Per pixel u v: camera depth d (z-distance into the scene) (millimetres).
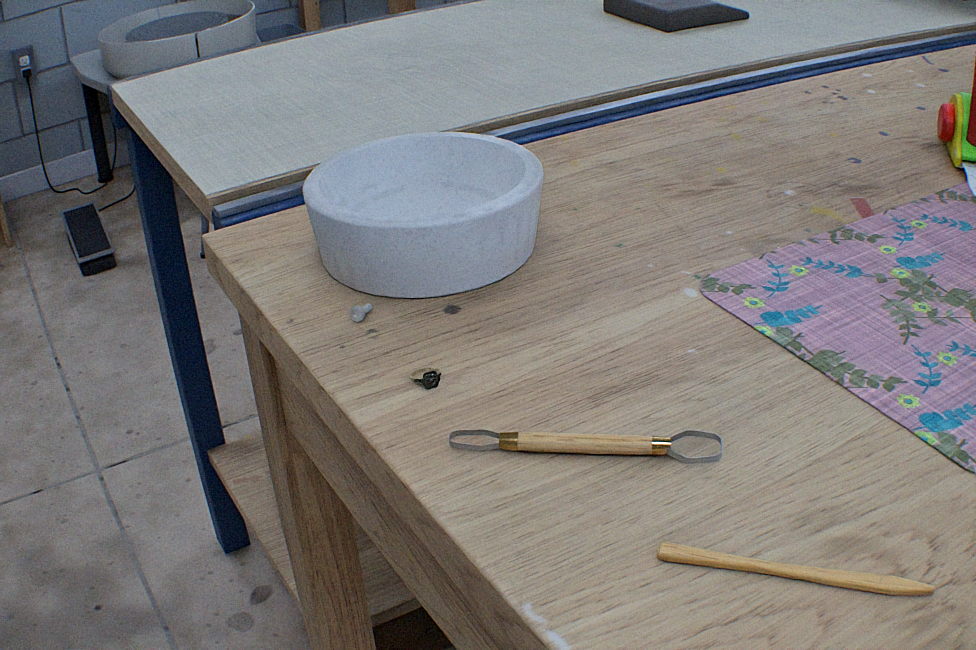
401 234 753
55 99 3238
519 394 676
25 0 3033
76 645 1588
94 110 3213
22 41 3089
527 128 1104
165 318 1558
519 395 676
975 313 727
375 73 1291
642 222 883
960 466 582
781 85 1192
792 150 1014
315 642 1147
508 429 645
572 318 754
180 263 1520
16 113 3182
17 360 2383
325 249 807
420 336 744
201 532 1837
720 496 579
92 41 3223
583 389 677
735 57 1293
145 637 1609
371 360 720
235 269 849
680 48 1331
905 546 529
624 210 905
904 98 1153
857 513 556
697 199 919
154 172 1439
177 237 1500
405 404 673
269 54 1411
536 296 784
